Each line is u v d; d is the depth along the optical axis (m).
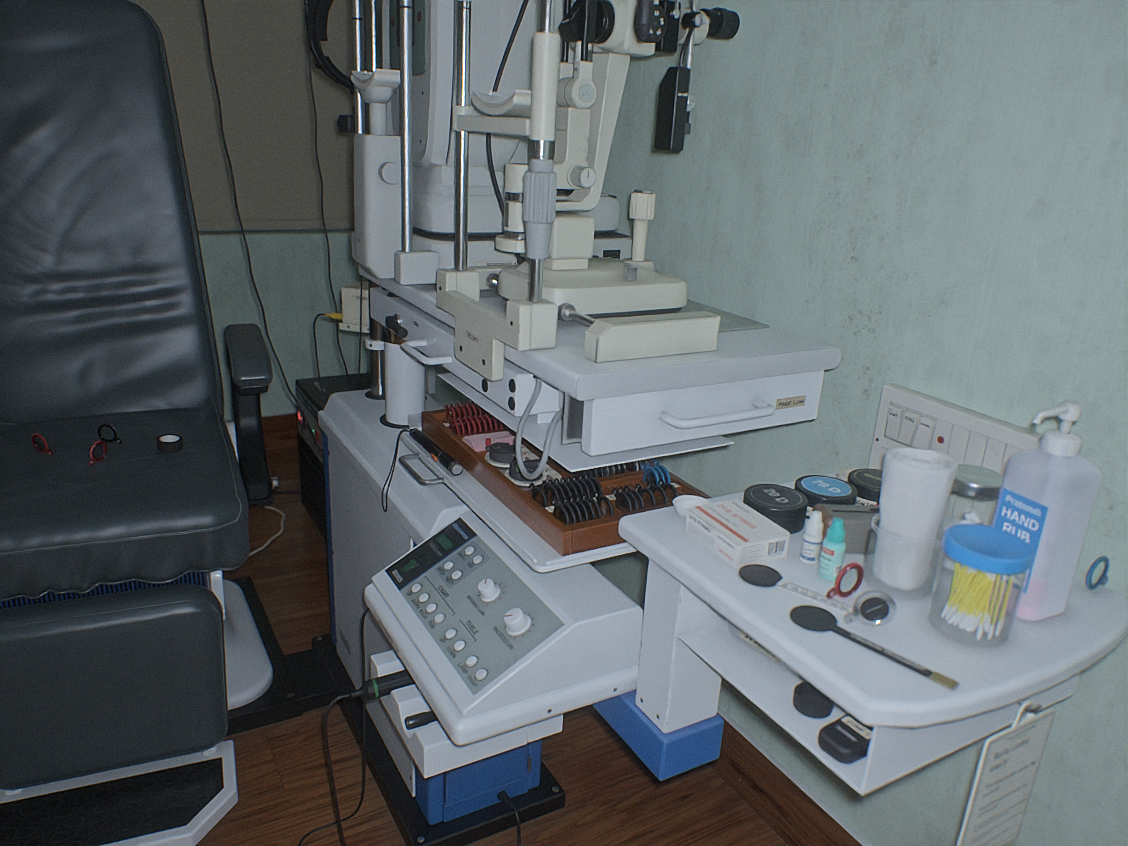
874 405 1.204
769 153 1.322
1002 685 0.714
